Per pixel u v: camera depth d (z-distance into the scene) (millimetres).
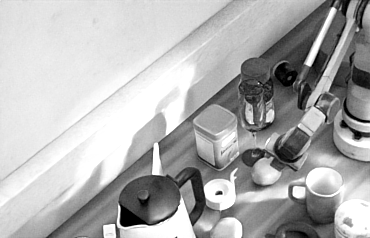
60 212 1802
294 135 1493
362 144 1829
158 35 1783
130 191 1572
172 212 1533
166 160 1917
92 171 1822
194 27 1868
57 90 1621
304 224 1740
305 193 1728
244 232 1755
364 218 1649
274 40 2157
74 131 1686
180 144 1947
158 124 1932
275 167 1607
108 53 1686
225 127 1809
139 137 1898
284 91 2034
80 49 1618
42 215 1760
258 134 1944
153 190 1566
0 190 1596
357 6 1569
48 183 1646
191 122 1993
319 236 1726
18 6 1450
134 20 1701
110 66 1709
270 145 1595
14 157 1615
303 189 1818
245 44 2060
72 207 1826
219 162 1861
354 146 1832
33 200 1635
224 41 1890
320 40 1563
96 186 1858
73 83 1647
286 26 2171
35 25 1500
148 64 1802
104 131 1706
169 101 1833
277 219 1769
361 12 1564
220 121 1824
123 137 1765
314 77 2058
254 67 1858
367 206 1671
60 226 1815
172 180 1588
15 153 1612
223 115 1836
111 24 1654
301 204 1791
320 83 1564
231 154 1879
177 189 1569
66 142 1667
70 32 1576
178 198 1553
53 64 1580
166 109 1929
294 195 1809
